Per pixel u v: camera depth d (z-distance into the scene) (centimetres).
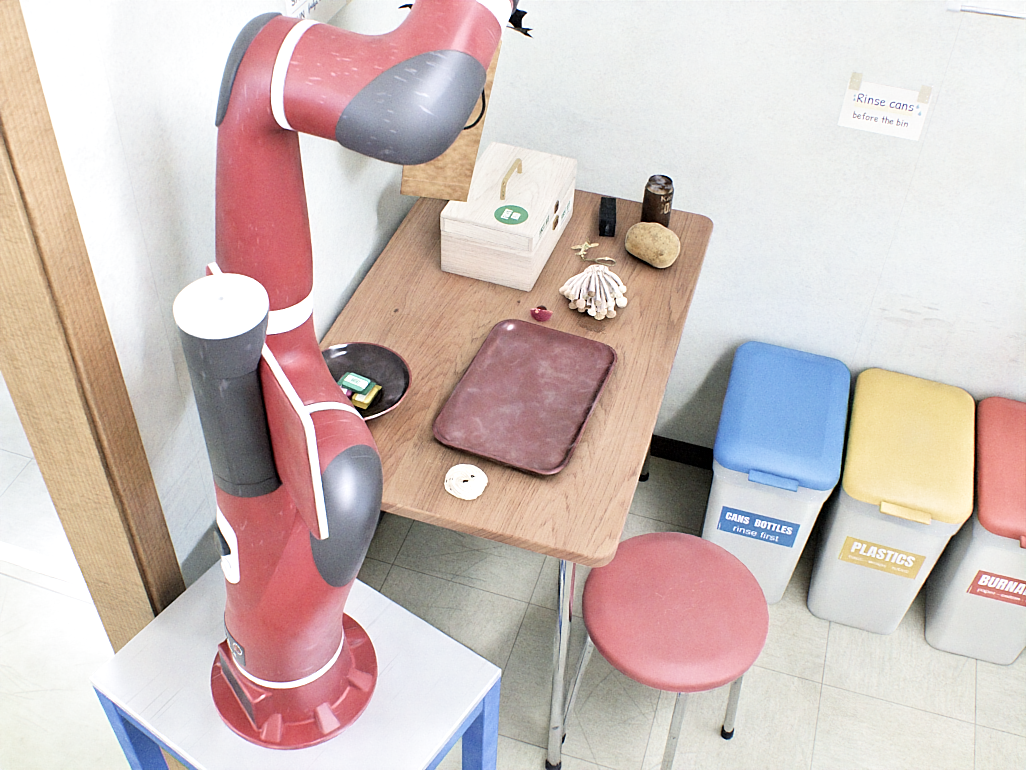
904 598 207.8
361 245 188.8
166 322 130.9
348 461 112.7
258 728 128.6
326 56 96.2
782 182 196.7
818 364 213.3
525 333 175.6
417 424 161.3
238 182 105.7
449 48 96.2
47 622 215.5
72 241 107.1
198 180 130.3
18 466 245.8
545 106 201.9
